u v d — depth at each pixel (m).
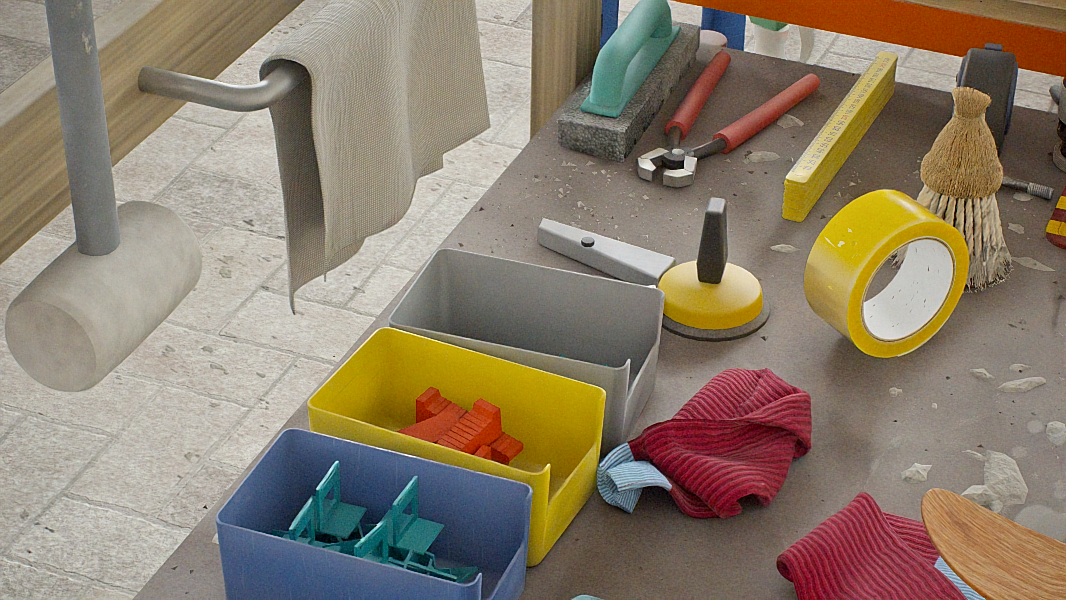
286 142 1.313
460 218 3.341
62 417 2.926
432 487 1.415
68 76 1.091
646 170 1.829
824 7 2.037
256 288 3.179
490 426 1.483
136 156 3.470
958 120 1.678
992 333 1.669
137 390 2.977
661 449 1.496
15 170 1.150
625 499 1.482
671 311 1.663
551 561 1.449
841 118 1.858
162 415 2.933
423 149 1.436
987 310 1.694
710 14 2.526
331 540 1.416
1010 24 1.978
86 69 1.094
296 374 3.013
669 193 1.823
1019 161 1.875
